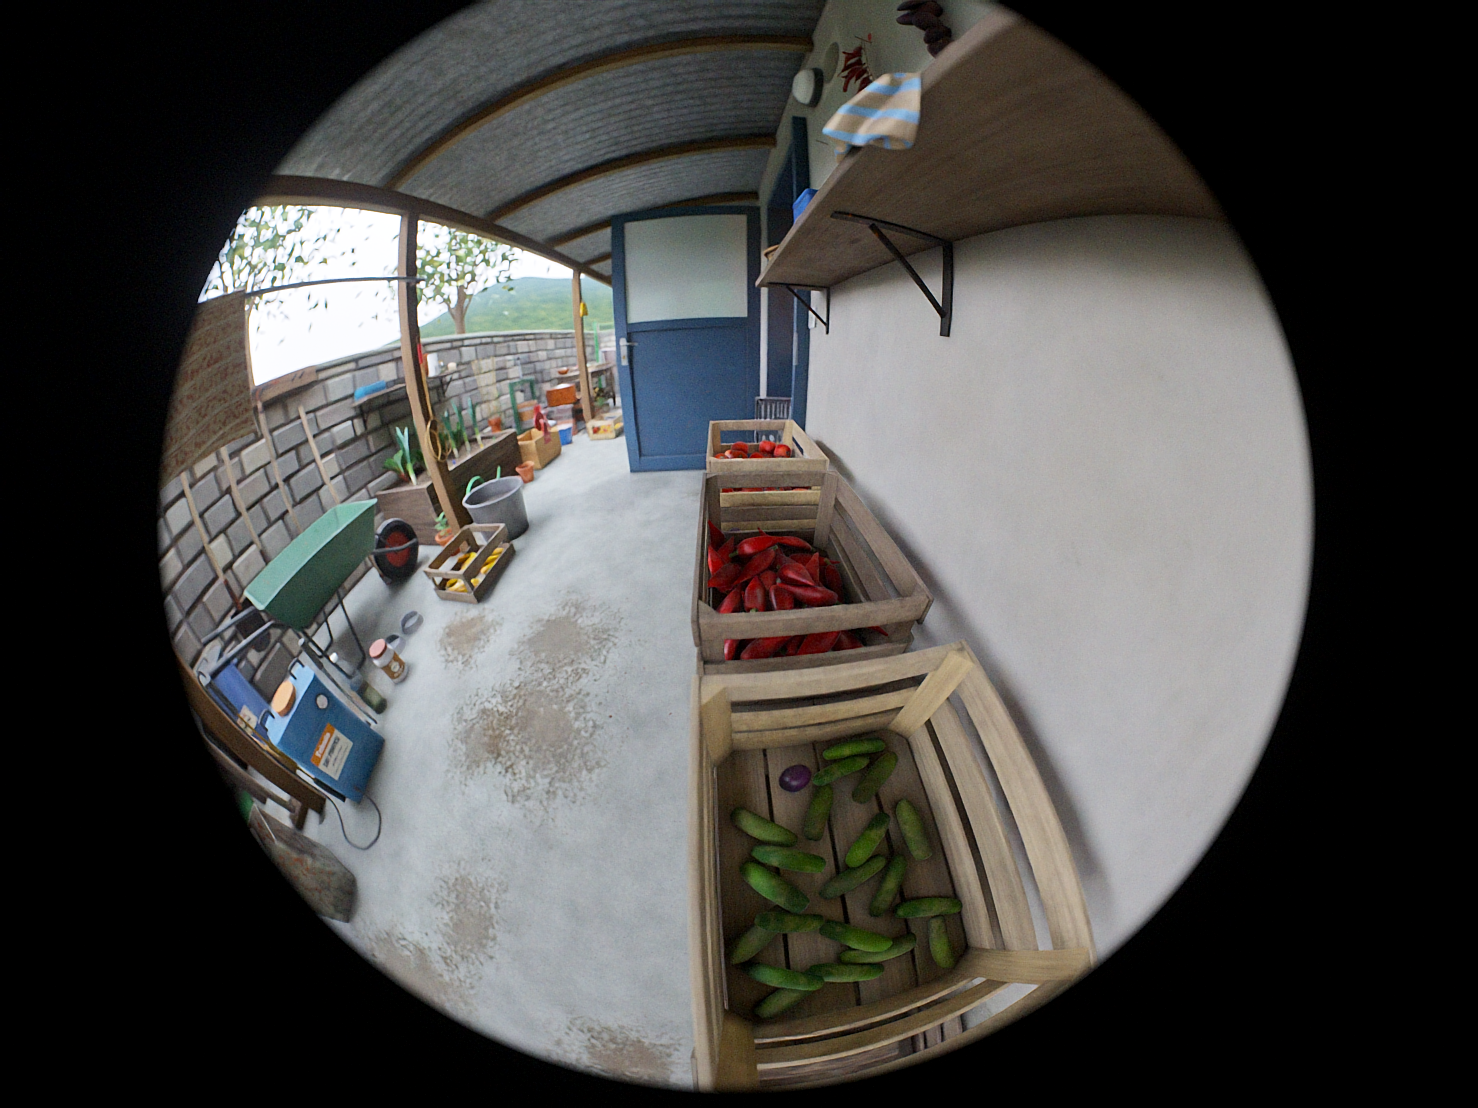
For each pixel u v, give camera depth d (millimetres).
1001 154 86
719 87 599
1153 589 117
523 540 1709
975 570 401
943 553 485
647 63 362
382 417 1389
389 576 1161
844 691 488
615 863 455
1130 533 150
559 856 436
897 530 649
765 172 1537
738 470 850
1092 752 134
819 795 326
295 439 624
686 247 1734
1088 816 93
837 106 410
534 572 1458
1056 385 227
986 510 378
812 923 159
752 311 1993
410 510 1463
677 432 2449
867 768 367
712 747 341
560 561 1546
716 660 427
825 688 312
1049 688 228
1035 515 285
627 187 1506
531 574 1443
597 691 930
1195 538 73
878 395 690
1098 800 93
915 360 517
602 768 697
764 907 197
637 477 2489
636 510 2019
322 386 770
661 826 567
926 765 330
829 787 338
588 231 1990
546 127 592
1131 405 134
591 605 1286
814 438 1251
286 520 594
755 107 776
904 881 198
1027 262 204
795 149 729
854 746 379
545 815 532
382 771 412
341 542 715
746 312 2009
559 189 1154
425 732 623
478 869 311
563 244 2035
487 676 902
